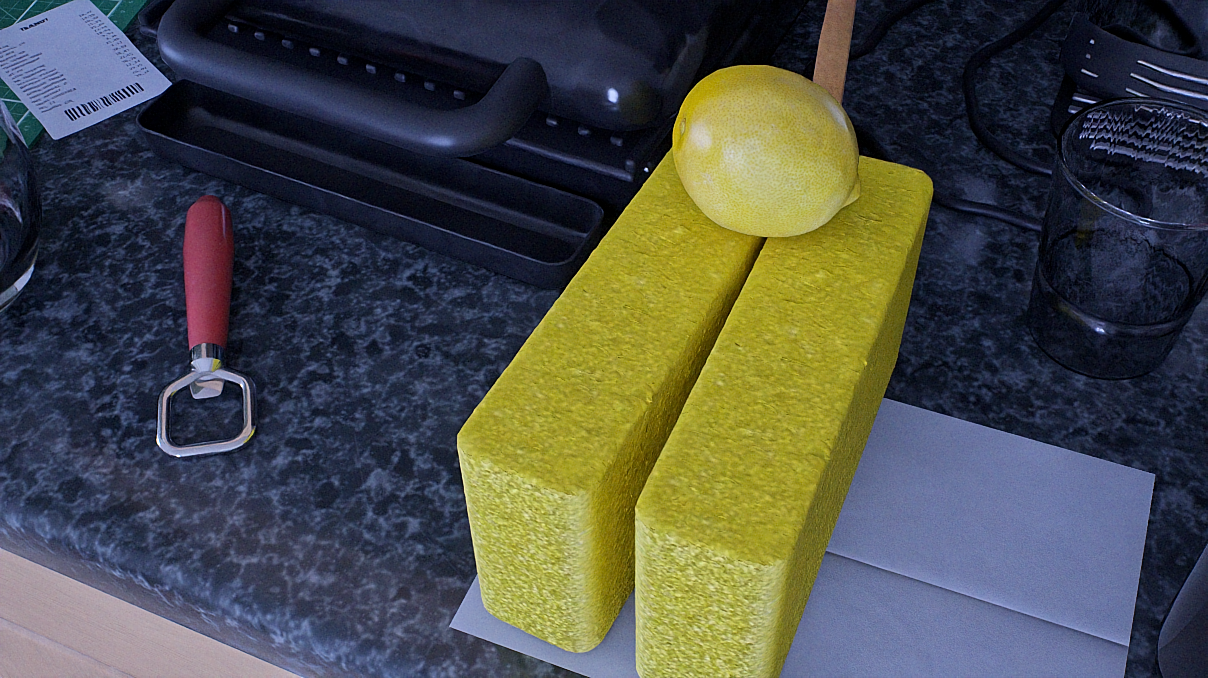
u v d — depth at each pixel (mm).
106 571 534
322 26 624
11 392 583
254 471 552
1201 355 586
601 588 466
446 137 561
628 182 596
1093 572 512
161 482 549
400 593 511
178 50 603
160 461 556
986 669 485
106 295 623
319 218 657
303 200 651
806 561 452
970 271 624
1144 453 550
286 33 640
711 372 449
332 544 527
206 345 578
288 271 632
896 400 572
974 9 768
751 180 452
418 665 490
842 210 503
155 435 566
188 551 526
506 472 423
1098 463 547
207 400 578
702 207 474
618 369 451
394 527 532
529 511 433
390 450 558
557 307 471
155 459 557
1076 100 703
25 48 753
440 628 501
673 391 464
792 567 414
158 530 533
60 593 641
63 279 631
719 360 453
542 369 451
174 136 697
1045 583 509
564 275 606
